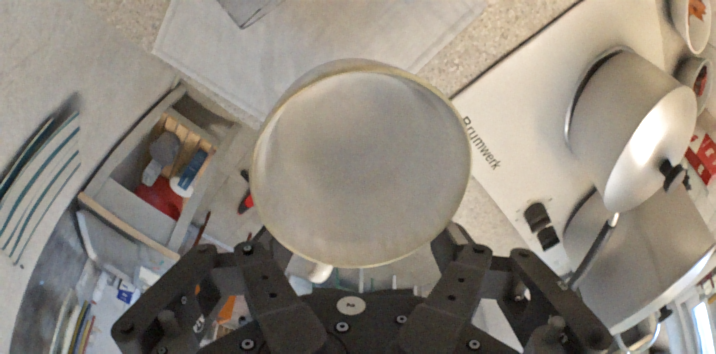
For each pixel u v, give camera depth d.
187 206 0.875
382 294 0.075
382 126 0.167
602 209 0.280
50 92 0.245
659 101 0.108
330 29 0.196
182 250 1.777
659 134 0.119
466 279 0.069
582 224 0.317
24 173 0.209
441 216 0.121
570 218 0.363
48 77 0.220
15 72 0.124
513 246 0.424
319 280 0.133
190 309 0.069
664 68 0.159
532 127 0.247
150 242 0.689
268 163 0.115
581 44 0.176
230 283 0.091
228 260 0.094
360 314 0.065
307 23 0.193
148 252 0.707
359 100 0.157
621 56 0.156
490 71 0.211
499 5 0.173
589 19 0.156
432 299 0.062
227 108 0.247
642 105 0.126
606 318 0.223
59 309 0.512
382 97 0.156
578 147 0.221
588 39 0.170
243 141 1.381
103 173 0.651
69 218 0.525
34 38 0.137
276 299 0.061
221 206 1.771
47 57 0.192
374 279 2.486
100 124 0.541
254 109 0.248
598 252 0.241
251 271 0.073
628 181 0.158
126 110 0.691
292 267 2.352
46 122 0.268
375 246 0.132
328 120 0.161
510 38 0.191
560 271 0.535
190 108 1.226
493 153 0.274
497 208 0.348
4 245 0.150
